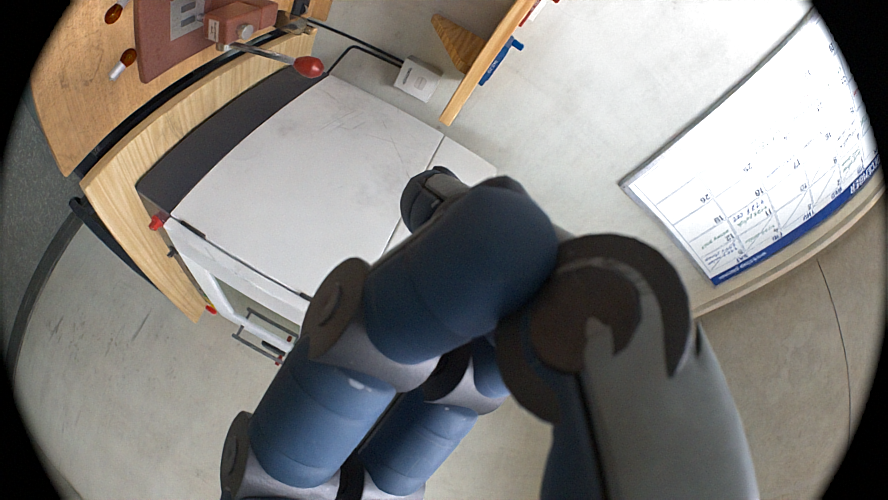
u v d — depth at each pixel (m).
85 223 0.526
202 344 0.689
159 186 0.298
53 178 0.373
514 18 0.298
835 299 0.370
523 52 0.515
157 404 0.537
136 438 0.448
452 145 0.622
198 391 0.625
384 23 0.527
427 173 0.072
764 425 0.488
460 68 0.405
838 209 0.333
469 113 0.668
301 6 0.428
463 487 0.837
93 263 0.553
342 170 0.460
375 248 0.425
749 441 0.512
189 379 0.625
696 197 0.607
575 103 0.568
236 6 0.220
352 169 0.470
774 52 0.242
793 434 0.355
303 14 0.450
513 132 0.675
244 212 0.353
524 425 1.051
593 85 0.521
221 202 0.341
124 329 0.560
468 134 0.715
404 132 0.572
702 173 0.551
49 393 0.273
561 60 0.503
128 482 0.356
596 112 0.566
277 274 0.342
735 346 0.755
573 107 0.577
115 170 0.232
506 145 0.710
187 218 0.307
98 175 0.202
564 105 0.581
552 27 0.454
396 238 0.449
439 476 0.827
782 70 0.255
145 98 0.239
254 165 0.388
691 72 0.402
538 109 0.609
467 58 0.410
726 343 0.801
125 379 0.504
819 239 0.455
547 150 0.685
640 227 0.767
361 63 0.619
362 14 0.515
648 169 0.606
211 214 0.327
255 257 0.336
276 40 0.452
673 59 0.402
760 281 0.689
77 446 0.280
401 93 0.666
